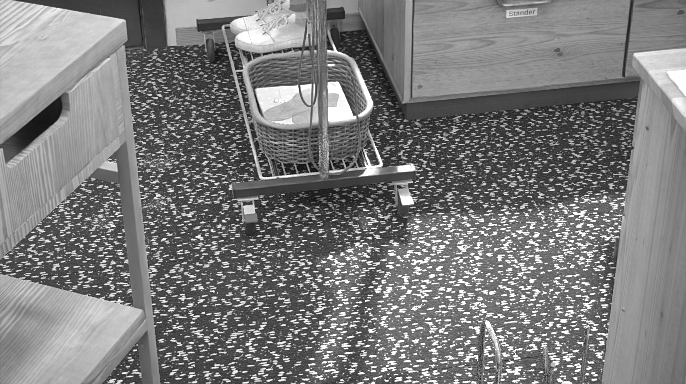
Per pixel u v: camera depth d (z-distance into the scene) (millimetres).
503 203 3333
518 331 2900
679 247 1968
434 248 3170
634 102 3771
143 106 3776
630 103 3766
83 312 2194
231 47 4090
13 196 1761
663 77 1967
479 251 3158
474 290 3028
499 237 3206
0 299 2226
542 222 3260
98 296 3021
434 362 2814
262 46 3779
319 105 3103
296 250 3168
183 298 3012
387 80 3897
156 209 3324
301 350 2852
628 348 2227
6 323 2171
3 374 2063
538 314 2951
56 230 3248
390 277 3073
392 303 2989
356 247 3176
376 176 3227
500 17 3521
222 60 4015
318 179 3209
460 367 2800
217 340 2883
